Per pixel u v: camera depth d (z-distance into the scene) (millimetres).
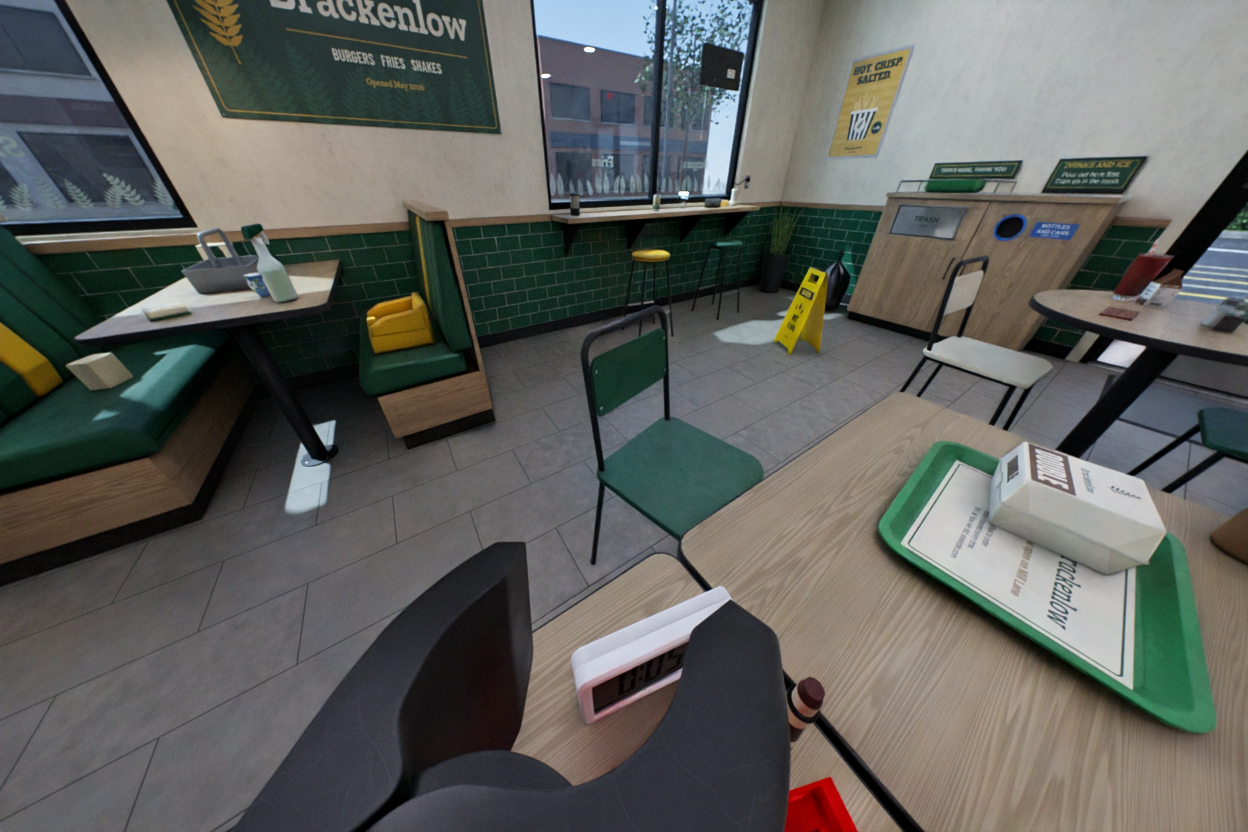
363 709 68
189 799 802
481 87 2209
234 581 1239
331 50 1809
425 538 1385
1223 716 314
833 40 3378
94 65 1501
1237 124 1957
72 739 889
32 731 903
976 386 2374
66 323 1571
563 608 1155
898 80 3069
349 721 66
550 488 1606
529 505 1523
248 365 2173
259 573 1264
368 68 1908
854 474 574
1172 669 335
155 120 1615
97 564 1297
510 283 2857
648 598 406
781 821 57
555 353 2862
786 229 3982
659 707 322
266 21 1661
